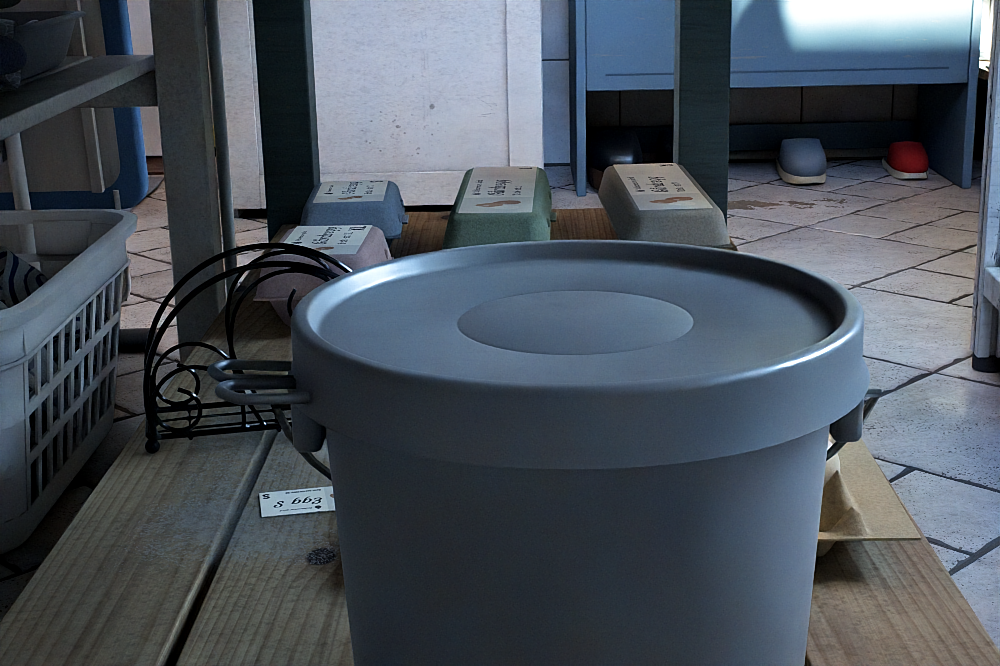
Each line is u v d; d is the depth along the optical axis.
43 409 1.508
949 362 1.932
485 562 0.526
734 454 0.502
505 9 2.799
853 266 2.439
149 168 3.486
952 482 1.536
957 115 3.071
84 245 1.747
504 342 0.569
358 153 2.877
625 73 2.996
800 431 0.518
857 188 3.084
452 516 0.526
